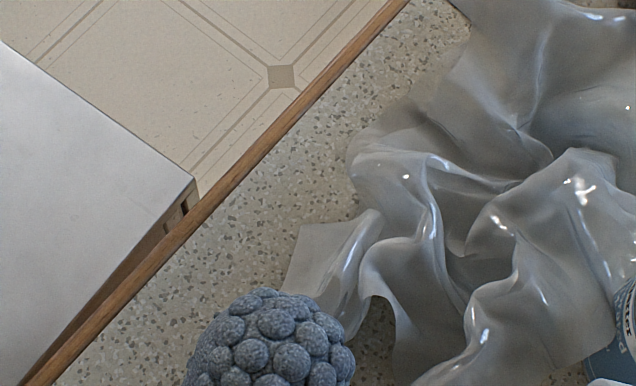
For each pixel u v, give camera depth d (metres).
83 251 0.773
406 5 0.663
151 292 0.594
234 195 0.615
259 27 1.681
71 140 0.802
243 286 0.597
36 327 0.752
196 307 0.592
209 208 0.612
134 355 0.581
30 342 0.749
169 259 0.600
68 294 0.761
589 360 0.576
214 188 0.616
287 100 1.640
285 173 0.621
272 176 0.620
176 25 1.676
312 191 0.618
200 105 1.631
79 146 0.801
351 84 0.643
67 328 0.754
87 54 1.653
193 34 1.672
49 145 0.800
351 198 0.618
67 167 0.795
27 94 0.813
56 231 0.777
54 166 0.794
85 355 0.580
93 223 0.780
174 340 0.585
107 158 0.798
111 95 1.630
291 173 0.621
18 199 0.784
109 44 1.660
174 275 0.597
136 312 0.589
